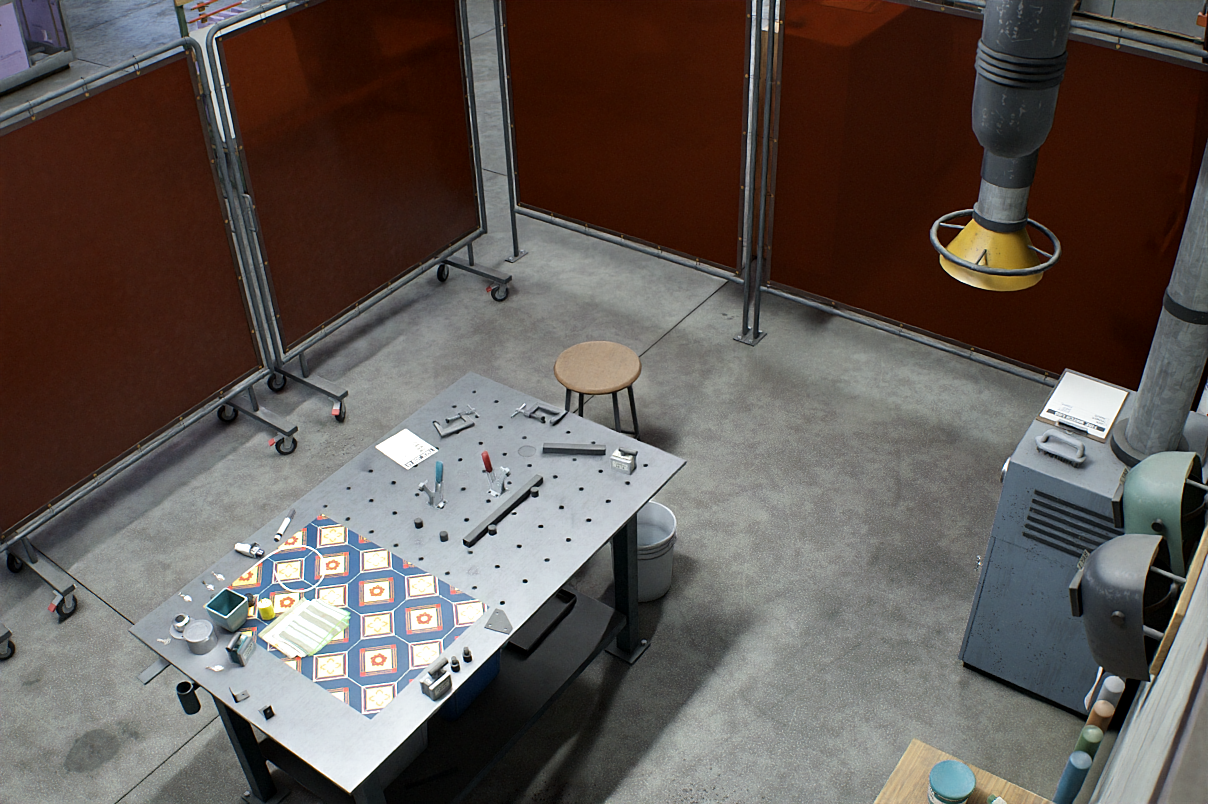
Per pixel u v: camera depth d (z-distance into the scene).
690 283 6.089
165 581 4.416
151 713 3.885
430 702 2.850
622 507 3.418
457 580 3.195
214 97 7.023
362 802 2.953
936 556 4.391
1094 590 2.183
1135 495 2.384
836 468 4.838
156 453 5.076
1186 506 2.517
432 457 3.636
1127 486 2.421
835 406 5.185
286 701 2.860
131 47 9.824
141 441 4.568
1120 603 2.136
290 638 3.004
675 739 3.755
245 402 5.112
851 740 3.718
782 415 5.145
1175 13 9.130
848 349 5.546
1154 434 3.221
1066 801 2.592
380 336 5.783
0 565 4.503
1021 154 2.101
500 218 6.763
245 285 6.256
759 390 5.302
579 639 3.845
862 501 4.665
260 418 5.016
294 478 4.906
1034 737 3.679
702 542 4.509
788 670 3.973
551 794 3.597
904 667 3.957
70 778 3.654
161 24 10.322
